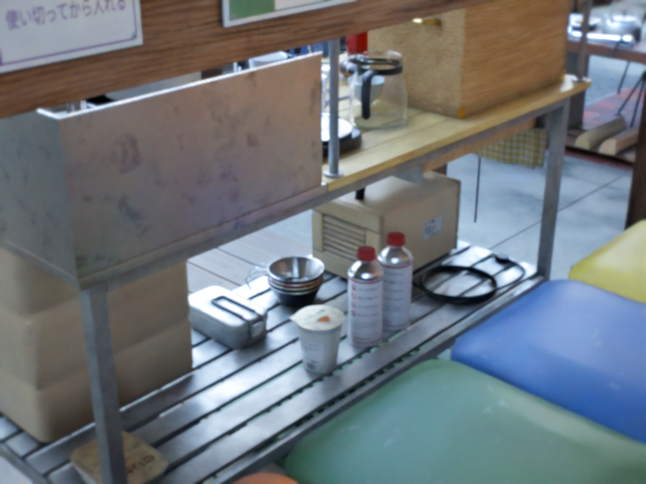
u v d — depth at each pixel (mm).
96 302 1182
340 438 1134
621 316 1406
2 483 1911
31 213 1146
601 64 5153
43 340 1465
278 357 1790
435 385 1237
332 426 1168
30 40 851
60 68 888
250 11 1038
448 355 2220
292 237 3046
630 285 1520
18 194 1154
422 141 1586
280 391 1685
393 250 1827
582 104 3944
